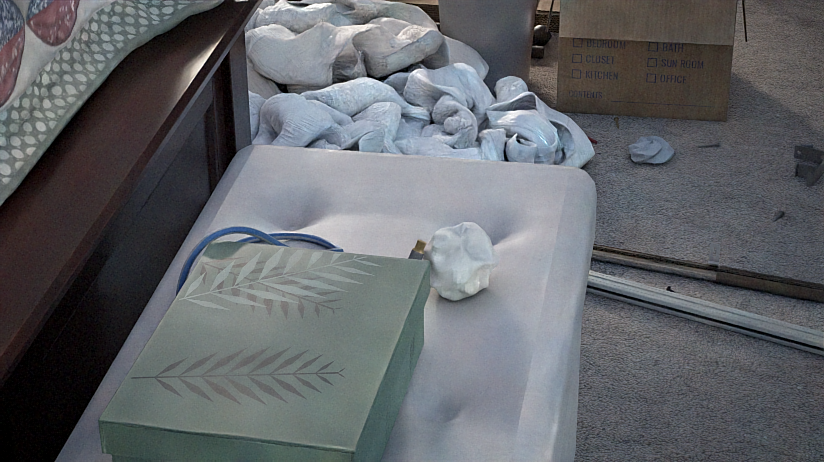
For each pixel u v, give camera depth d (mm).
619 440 2138
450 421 1426
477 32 2968
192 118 1969
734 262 2523
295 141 2406
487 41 2974
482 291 1580
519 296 1570
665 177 2764
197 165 2032
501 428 1391
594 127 2930
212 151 2079
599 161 2817
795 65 3152
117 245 1741
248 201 1748
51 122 1667
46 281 1455
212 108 2054
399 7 2995
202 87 1848
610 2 2850
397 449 1370
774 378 2255
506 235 1713
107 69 1791
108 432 1267
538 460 1365
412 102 2718
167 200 1923
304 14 2868
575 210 1721
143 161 1666
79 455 1363
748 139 2883
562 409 1478
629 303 2425
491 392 1445
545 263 1623
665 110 2949
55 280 1459
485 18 2950
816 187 2728
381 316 1384
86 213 1561
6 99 1625
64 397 1641
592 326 2372
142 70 1844
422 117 2691
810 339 2299
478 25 2959
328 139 2438
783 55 3193
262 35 2727
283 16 2865
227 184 1774
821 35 3275
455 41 2902
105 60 1801
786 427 2159
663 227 2618
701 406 2201
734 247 2562
